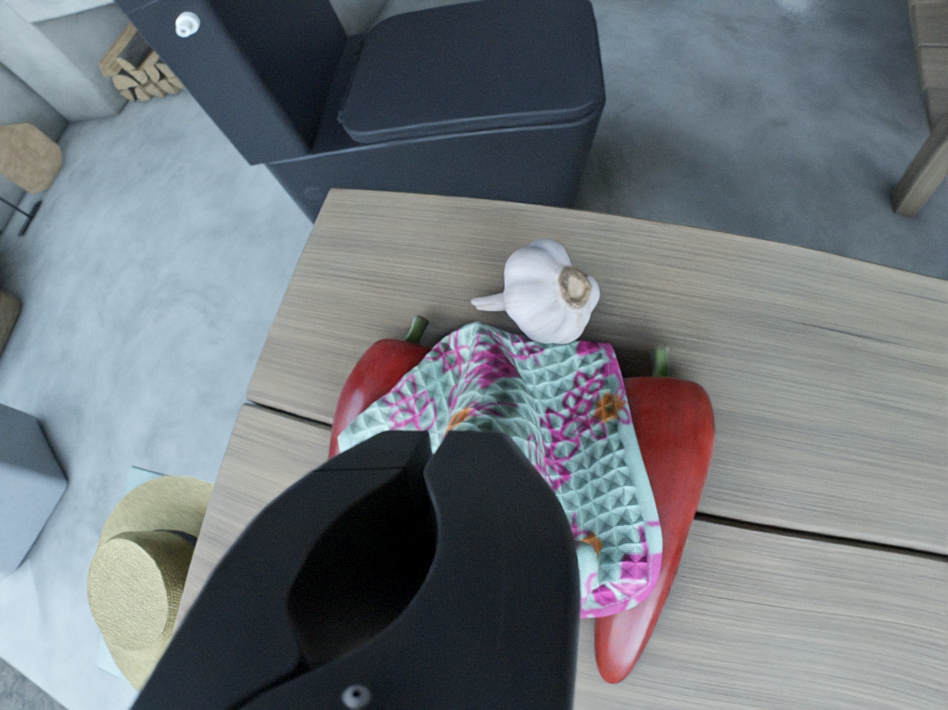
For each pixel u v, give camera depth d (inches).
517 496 4.26
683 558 10.34
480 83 34.41
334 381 13.61
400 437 5.51
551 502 4.15
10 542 46.68
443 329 13.44
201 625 3.06
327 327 14.24
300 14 34.24
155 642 20.05
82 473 51.51
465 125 34.05
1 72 69.65
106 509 49.06
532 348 12.32
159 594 21.08
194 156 65.63
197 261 57.81
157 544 22.51
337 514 4.11
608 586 9.61
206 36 26.51
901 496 9.50
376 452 5.18
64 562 48.03
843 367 10.83
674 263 12.69
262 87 31.05
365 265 14.68
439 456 5.04
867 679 8.42
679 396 10.29
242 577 3.45
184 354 53.39
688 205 46.42
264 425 13.64
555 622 3.02
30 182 72.74
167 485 27.44
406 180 39.47
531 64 34.13
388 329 13.79
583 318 11.55
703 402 10.26
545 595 3.22
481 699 2.60
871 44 48.76
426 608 3.20
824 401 10.69
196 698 2.56
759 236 43.81
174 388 52.15
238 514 12.90
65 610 45.89
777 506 10.21
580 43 34.01
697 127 49.28
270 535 3.86
